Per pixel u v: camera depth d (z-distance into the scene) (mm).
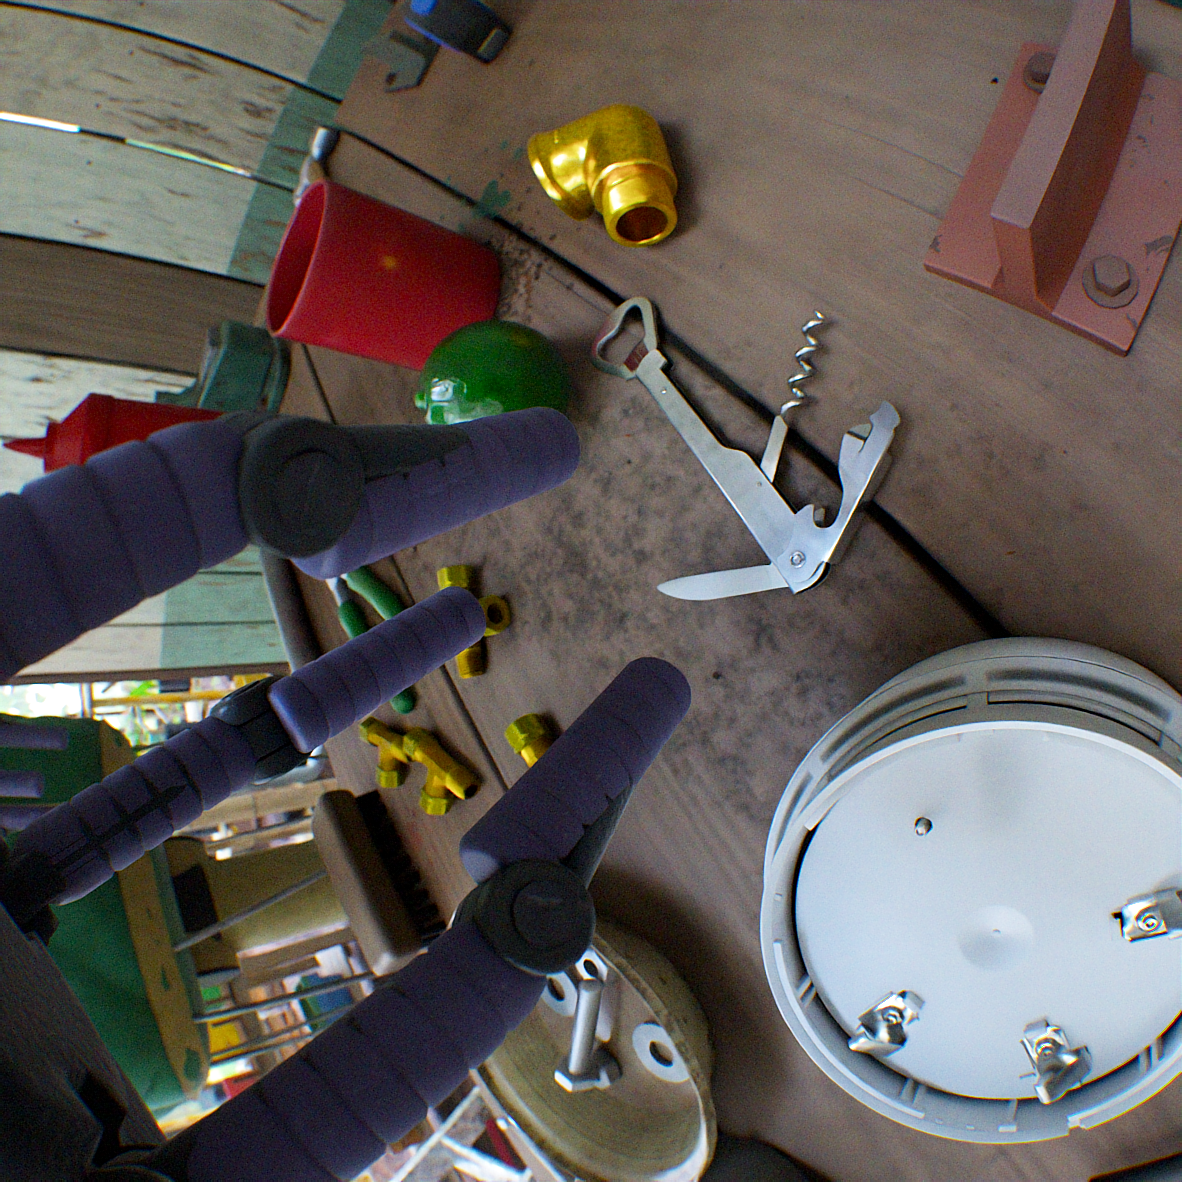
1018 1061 73
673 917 187
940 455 132
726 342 179
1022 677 91
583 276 249
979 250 115
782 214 162
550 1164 218
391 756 315
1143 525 96
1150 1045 55
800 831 108
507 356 191
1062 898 75
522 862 60
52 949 225
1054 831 79
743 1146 148
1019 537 118
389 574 340
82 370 693
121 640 1110
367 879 292
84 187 514
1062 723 73
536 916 55
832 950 107
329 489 50
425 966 50
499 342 191
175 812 71
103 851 60
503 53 284
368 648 98
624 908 203
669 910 188
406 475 62
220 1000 1651
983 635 124
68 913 247
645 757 81
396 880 306
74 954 234
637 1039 185
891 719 109
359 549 57
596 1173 162
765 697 167
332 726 90
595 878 215
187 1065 244
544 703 238
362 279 218
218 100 539
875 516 149
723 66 174
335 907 480
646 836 197
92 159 494
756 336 171
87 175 505
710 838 178
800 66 151
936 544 133
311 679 89
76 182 501
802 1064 144
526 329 201
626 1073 193
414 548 315
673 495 194
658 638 197
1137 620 96
